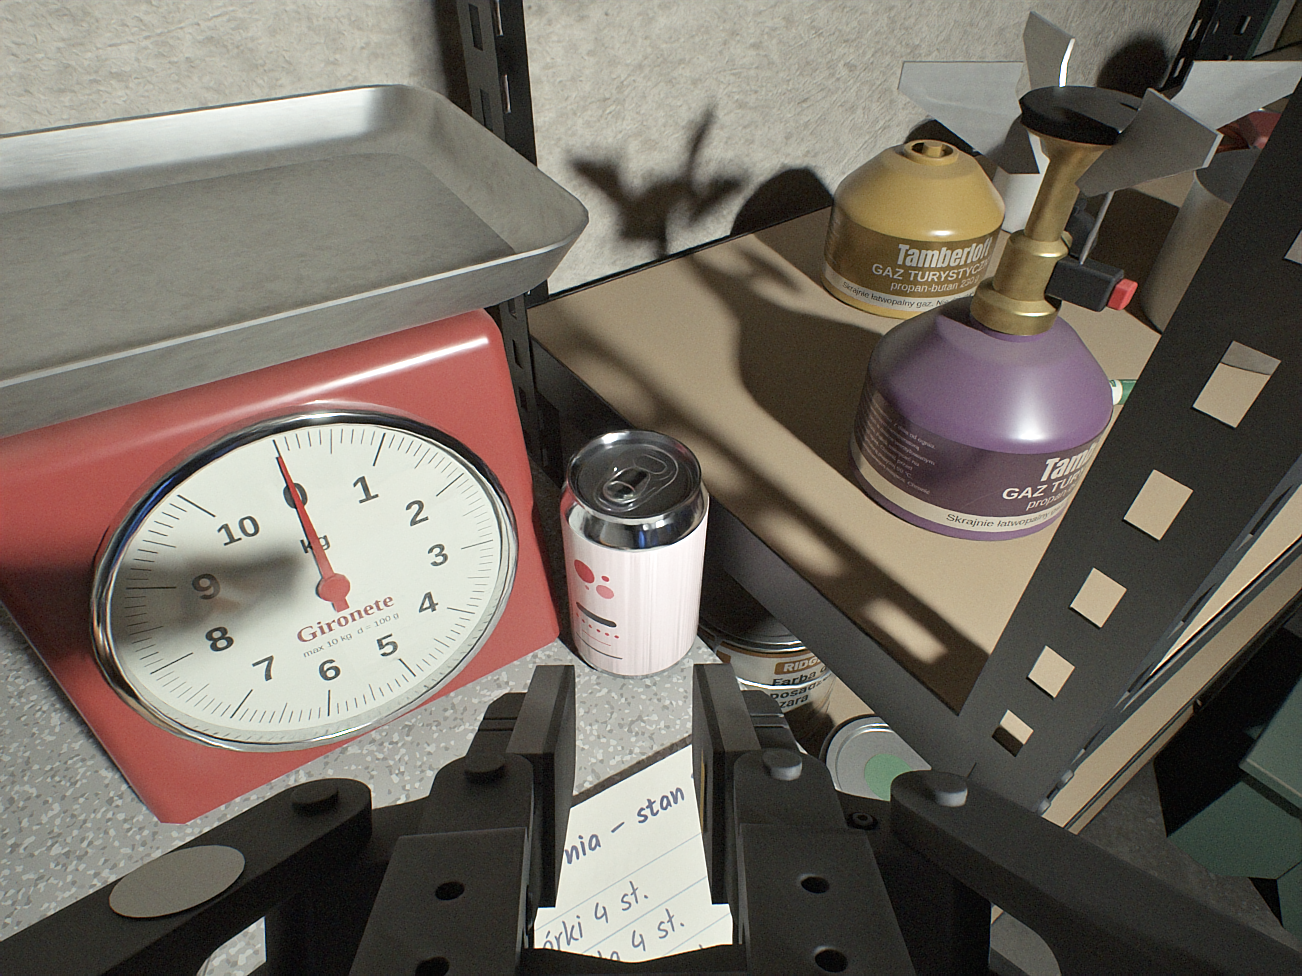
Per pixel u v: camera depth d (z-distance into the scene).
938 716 0.314
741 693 0.127
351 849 0.089
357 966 0.060
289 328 0.231
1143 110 0.262
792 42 0.572
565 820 0.124
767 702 0.133
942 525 0.371
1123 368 0.482
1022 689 0.269
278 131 0.360
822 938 0.063
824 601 0.346
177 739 0.316
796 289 0.547
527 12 0.448
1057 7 0.735
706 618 0.605
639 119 0.530
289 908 0.087
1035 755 0.276
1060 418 0.334
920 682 0.315
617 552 0.326
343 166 0.359
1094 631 0.235
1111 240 0.609
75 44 0.343
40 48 0.338
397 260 0.296
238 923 0.077
